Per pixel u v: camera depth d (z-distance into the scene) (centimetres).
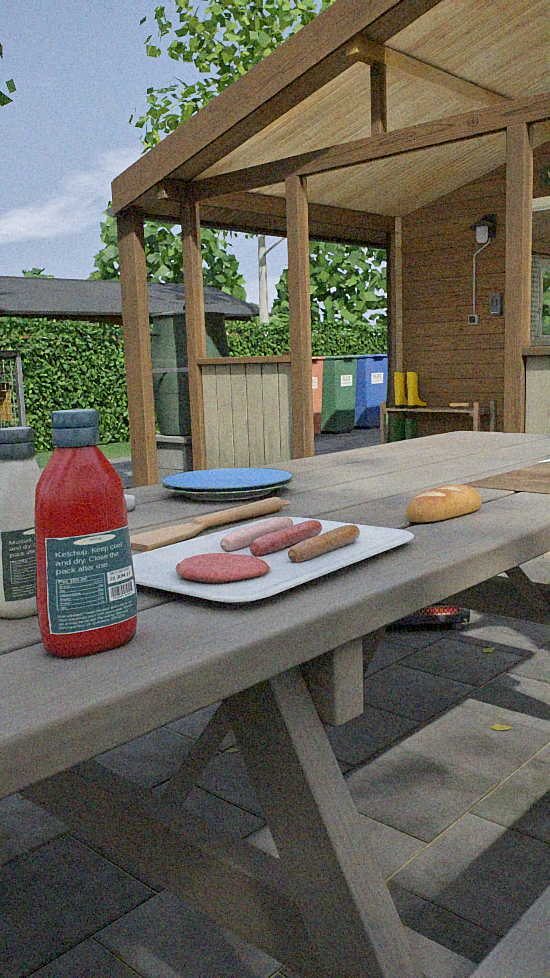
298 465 169.4
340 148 429.5
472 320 647.2
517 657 258.8
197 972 130.7
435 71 442.7
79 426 61.7
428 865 155.9
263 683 77.7
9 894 151.7
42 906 148.0
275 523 100.4
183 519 116.8
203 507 125.5
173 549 93.1
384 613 79.4
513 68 467.9
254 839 166.3
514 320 376.3
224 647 64.7
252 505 115.3
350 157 426.1
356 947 74.2
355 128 496.6
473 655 261.8
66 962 133.8
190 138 473.4
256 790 80.5
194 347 526.6
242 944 136.6
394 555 92.0
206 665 62.2
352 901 73.7
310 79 426.5
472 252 644.3
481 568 93.1
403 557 90.9
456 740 205.4
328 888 75.6
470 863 156.1
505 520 108.5
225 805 179.0
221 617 72.2
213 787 186.7
